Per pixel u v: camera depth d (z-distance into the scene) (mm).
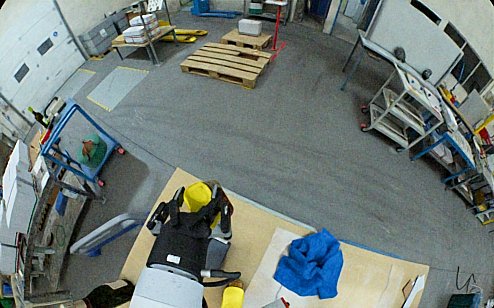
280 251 465
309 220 1293
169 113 1785
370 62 2708
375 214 1292
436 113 881
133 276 389
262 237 486
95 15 2272
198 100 1878
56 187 1144
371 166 1535
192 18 3483
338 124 1776
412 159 1548
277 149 1597
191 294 118
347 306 353
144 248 444
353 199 1371
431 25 641
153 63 2303
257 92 1954
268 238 485
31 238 375
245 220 510
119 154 1526
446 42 619
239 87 1990
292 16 3205
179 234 168
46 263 584
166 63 2306
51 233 786
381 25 1132
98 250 1011
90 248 849
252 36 2475
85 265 917
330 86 2101
